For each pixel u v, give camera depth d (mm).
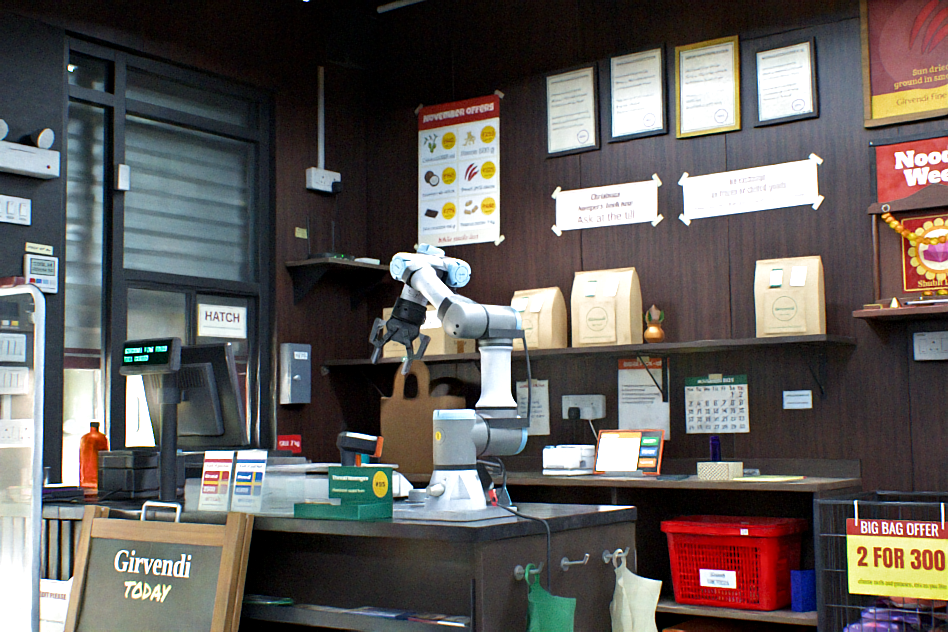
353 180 5359
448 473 2551
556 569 2555
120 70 4445
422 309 2878
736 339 4049
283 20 5070
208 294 4751
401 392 4854
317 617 2581
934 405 3935
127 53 4475
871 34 4119
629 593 2699
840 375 4122
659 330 4269
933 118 3989
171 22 4592
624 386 4603
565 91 4829
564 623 2426
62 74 4193
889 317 3872
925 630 3711
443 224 5161
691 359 4450
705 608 3987
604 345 4428
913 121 4026
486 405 2647
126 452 3337
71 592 2925
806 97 4241
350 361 5050
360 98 5429
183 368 3209
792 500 4181
